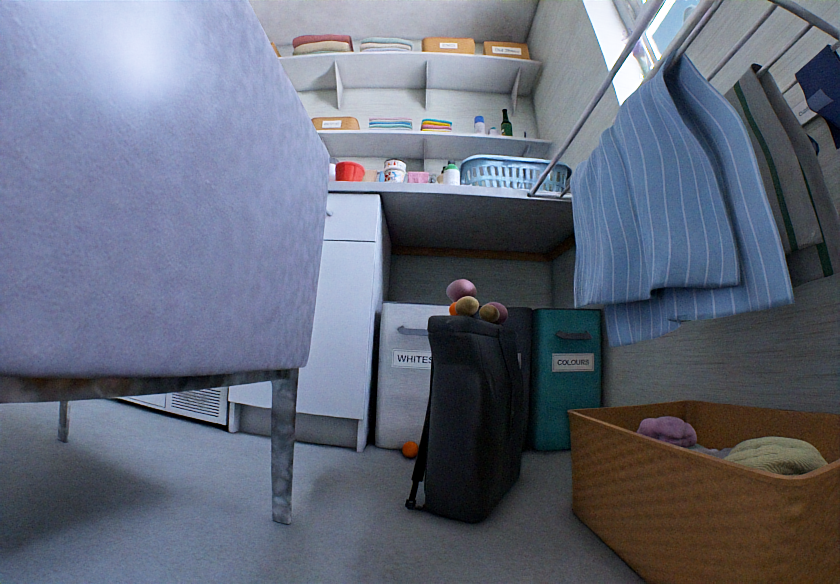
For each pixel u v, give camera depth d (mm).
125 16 159
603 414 616
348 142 1770
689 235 359
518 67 1773
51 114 126
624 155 512
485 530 511
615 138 528
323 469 792
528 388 1067
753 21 420
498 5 1814
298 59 1802
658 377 793
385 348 1116
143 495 463
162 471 586
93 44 141
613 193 523
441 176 1324
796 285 301
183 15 213
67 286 150
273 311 430
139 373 211
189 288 267
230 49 289
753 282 275
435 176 1796
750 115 344
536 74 1805
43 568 202
